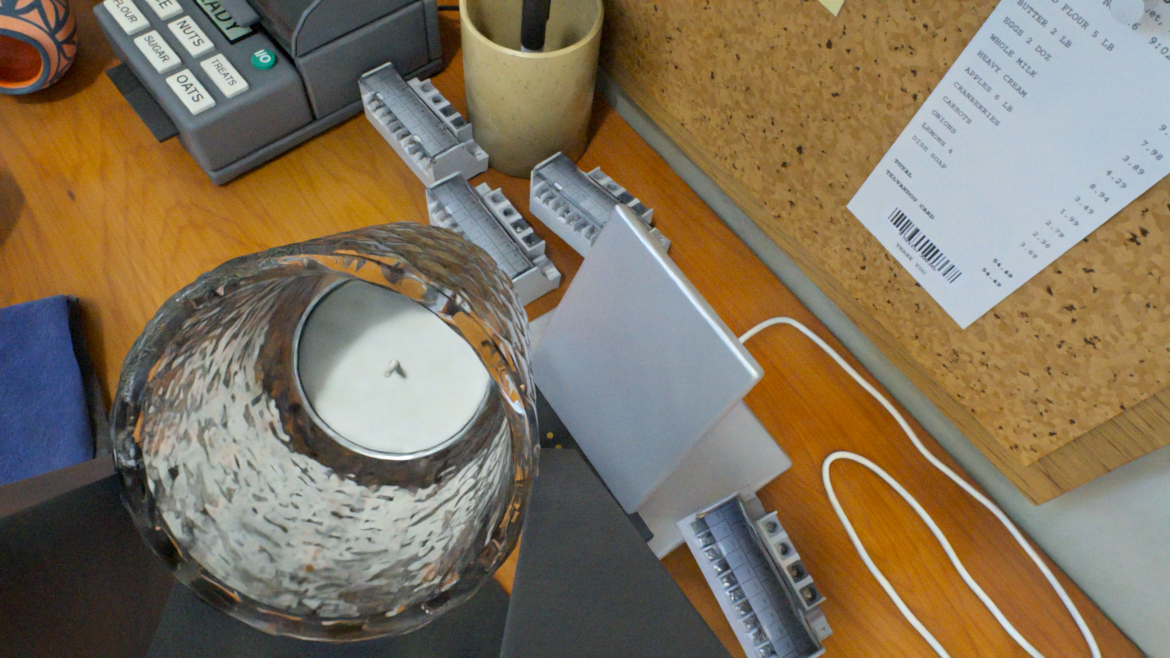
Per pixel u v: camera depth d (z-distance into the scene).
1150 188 0.275
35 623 0.095
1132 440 0.337
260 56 0.473
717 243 0.514
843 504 0.441
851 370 0.476
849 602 0.417
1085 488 0.395
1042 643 0.416
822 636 0.394
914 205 0.363
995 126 0.309
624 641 0.061
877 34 0.332
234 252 0.482
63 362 0.418
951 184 0.340
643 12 0.451
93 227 0.482
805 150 0.403
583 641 0.061
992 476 0.446
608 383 0.392
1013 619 0.420
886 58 0.335
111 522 0.110
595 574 0.076
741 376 0.329
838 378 0.477
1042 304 0.336
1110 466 0.353
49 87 0.527
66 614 0.101
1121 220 0.289
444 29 0.580
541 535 0.087
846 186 0.393
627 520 0.095
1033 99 0.291
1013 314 0.351
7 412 0.408
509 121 0.476
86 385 0.426
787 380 0.473
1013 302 0.347
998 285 0.348
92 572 0.106
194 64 0.470
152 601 0.122
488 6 0.481
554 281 0.478
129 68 0.494
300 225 0.494
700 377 0.346
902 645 0.410
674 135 0.492
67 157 0.503
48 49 0.487
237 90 0.461
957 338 0.386
